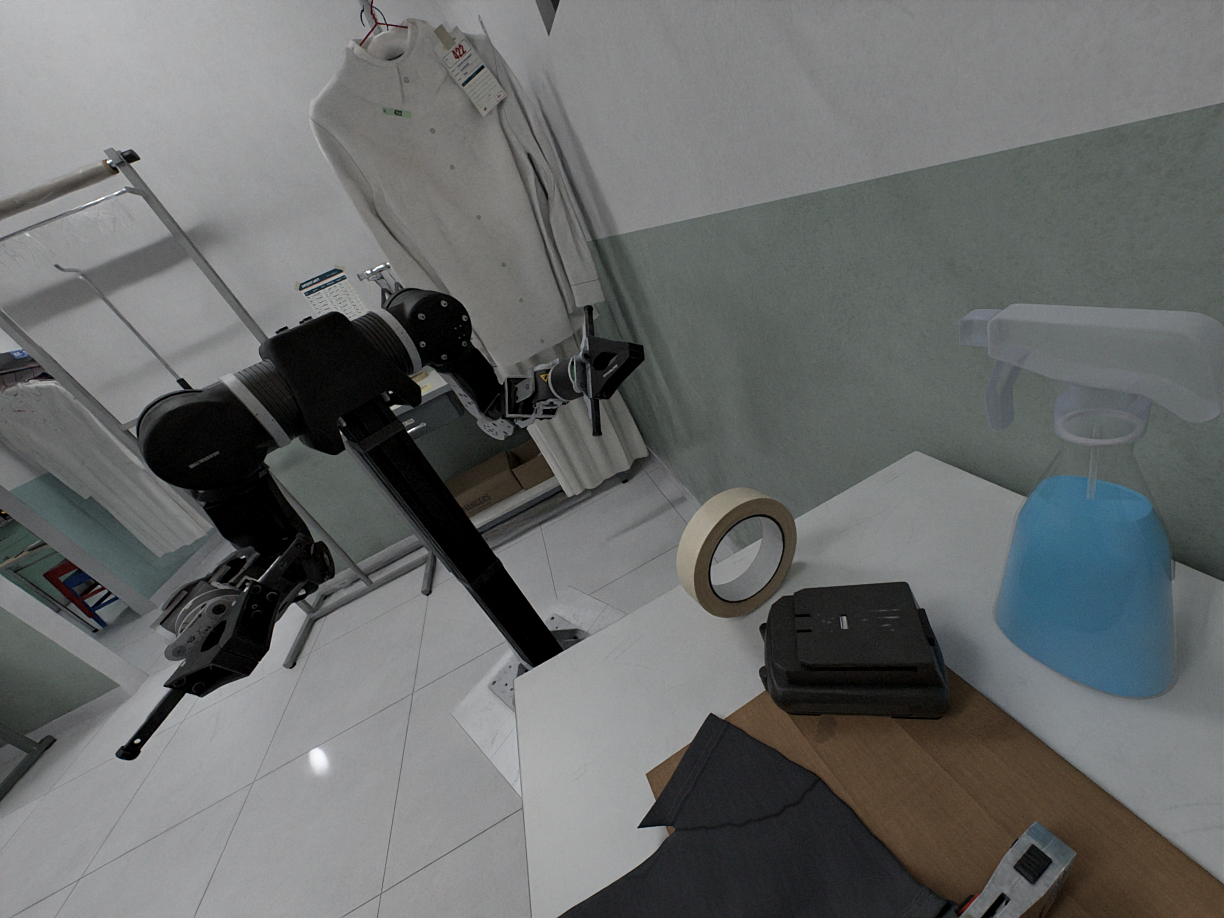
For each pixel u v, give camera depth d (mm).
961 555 370
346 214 2025
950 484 435
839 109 402
